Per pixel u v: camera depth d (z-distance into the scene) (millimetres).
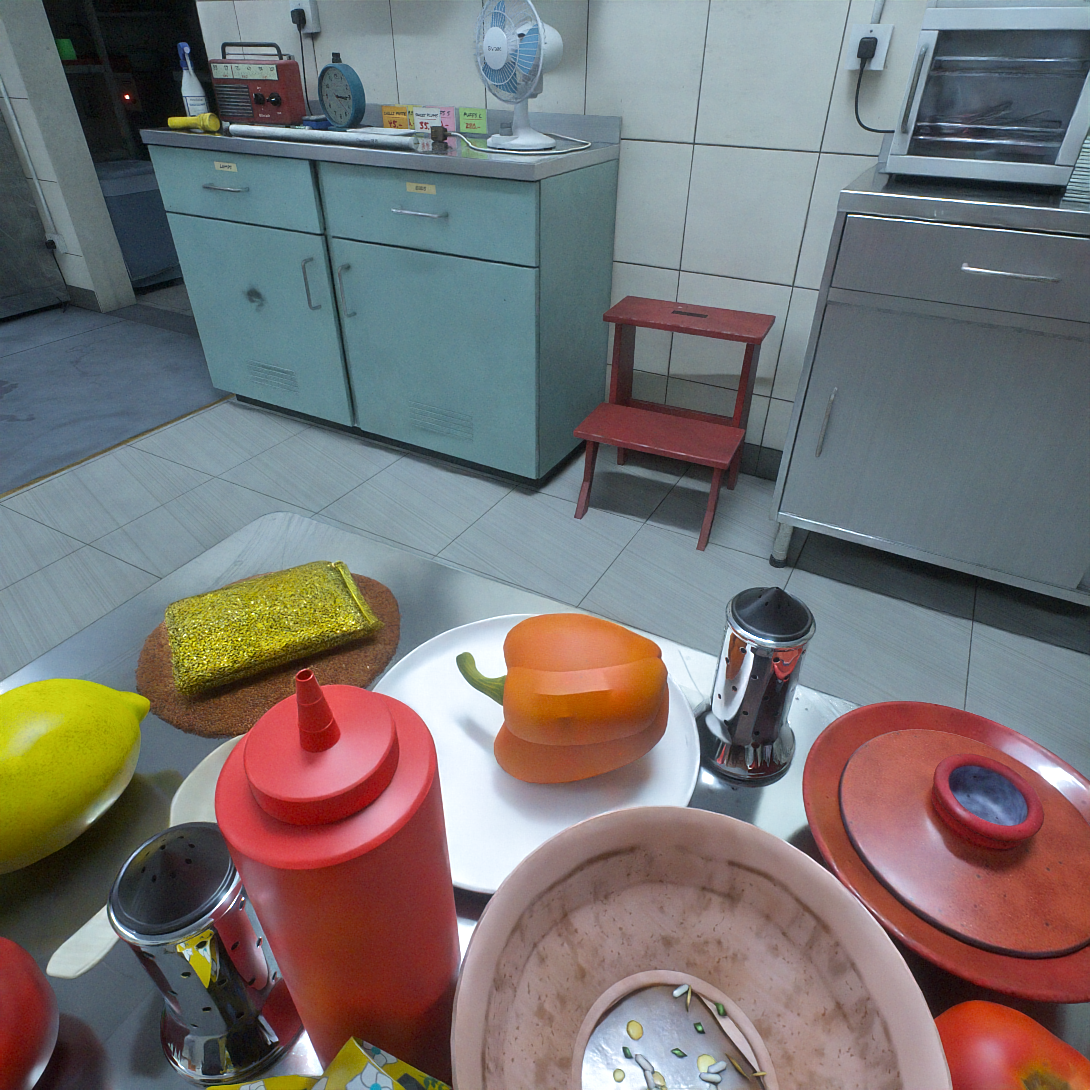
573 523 1923
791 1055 254
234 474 2124
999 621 1609
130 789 360
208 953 227
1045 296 1207
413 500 2012
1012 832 270
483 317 1796
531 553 1808
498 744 344
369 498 2019
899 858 283
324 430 2369
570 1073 252
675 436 1800
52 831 304
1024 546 1443
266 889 169
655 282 1992
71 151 3054
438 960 215
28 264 3227
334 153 1757
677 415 1991
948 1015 238
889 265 1296
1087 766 1286
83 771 311
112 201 3310
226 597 448
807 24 1545
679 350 2058
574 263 1813
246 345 2293
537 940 270
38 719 309
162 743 383
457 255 1766
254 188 1950
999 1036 224
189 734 389
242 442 2294
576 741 326
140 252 3493
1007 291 1229
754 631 326
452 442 2063
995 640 1557
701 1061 258
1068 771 319
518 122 1730
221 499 2007
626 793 353
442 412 2024
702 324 1745
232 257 2124
